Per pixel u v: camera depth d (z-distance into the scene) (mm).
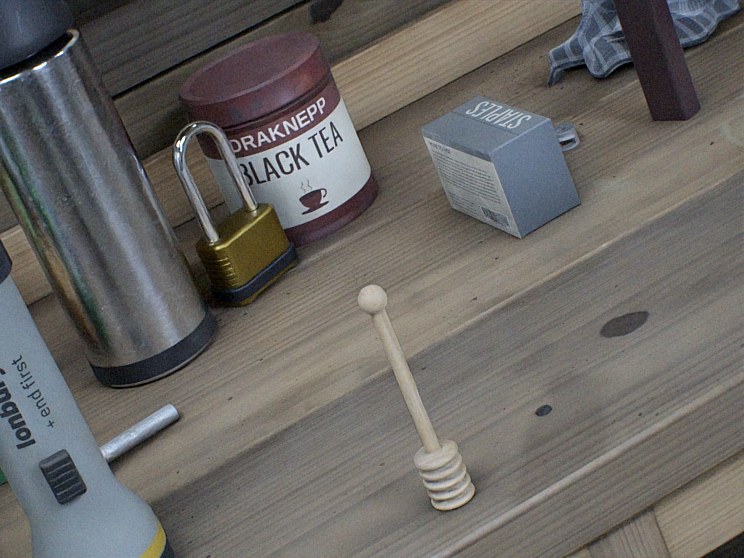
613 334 906
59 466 815
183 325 1048
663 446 825
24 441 816
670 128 1093
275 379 999
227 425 973
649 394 845
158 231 1036
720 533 894
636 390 853
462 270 1030
